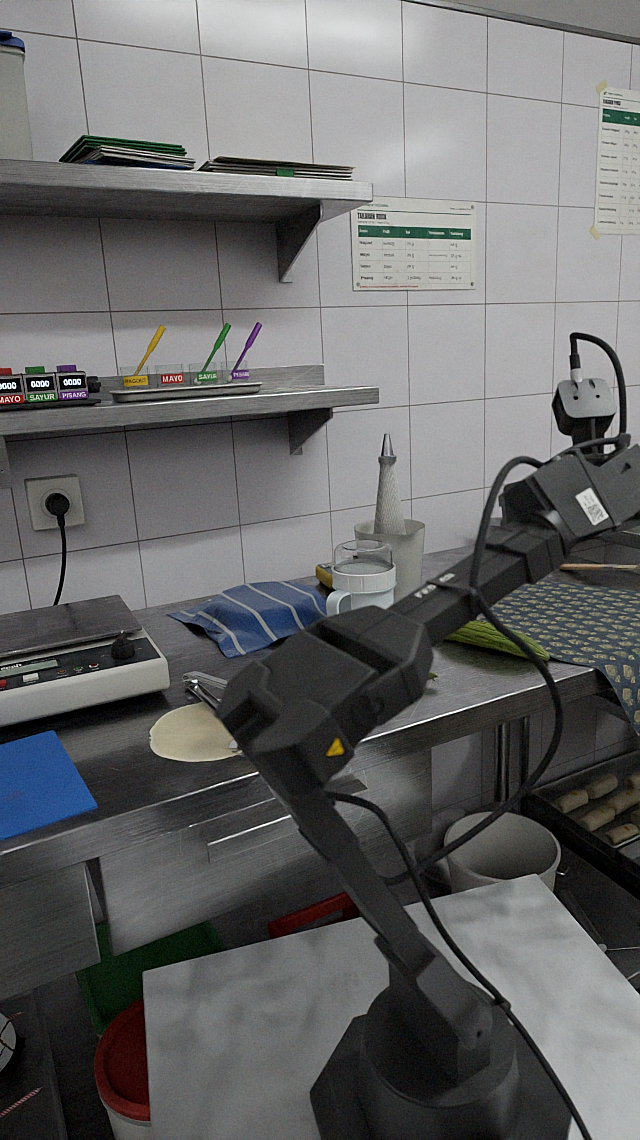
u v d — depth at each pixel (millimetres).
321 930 836
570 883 1560
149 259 1264
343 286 1436
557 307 1686
